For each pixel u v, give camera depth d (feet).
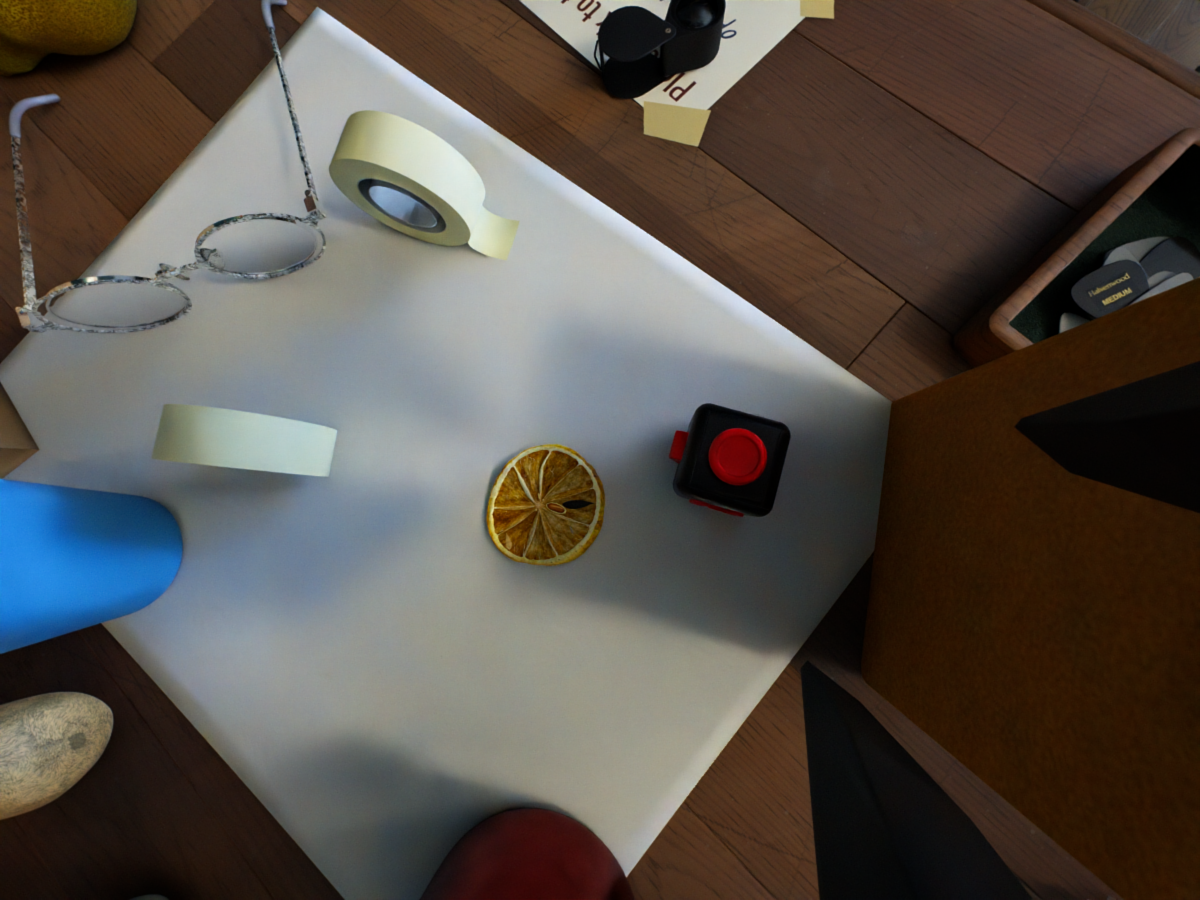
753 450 0.506
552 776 0.600
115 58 0.838
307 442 0.581
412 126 0.553
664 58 0.685
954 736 0.404
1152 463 0.173
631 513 0.635
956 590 0.432
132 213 0.790
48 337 0.772
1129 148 0.634
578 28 0.746
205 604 0.681
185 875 0.632
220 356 0.735
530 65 0.749
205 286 0.755
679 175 0.696
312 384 0.711
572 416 0.662
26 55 0.800
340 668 0.648
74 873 0.648
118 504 0.628
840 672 0.583
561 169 0.718
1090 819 0.286
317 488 0.687
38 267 0.794
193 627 0.678
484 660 0.629
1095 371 0.331
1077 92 0.651
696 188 0.691
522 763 0.606
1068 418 0.188
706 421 0.533
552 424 0.664
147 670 0.676
